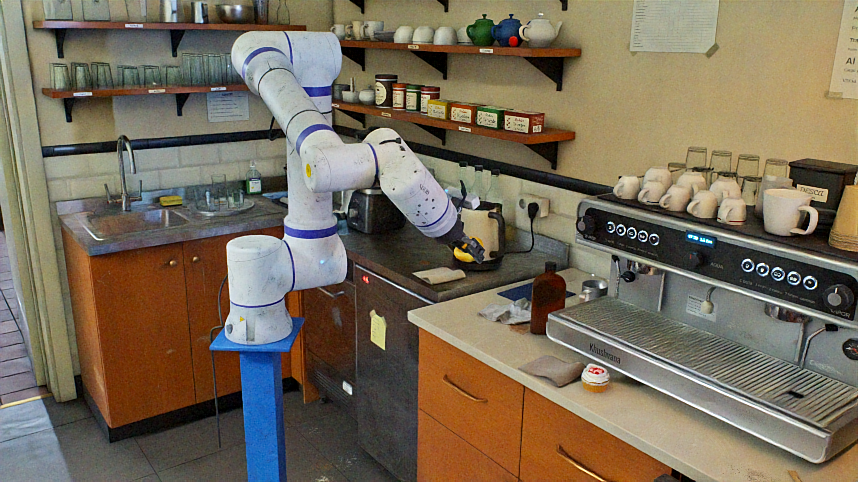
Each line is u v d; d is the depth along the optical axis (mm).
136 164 3313
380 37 3063
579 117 2499
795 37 1868
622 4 2281
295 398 3421
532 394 1836
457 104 2708
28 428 3134
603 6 2342
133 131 3268
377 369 2735
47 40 2977
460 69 2973
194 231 2933
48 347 3271
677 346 1726
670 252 1674
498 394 1949
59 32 2954
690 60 2121
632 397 1700
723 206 1609
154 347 2978
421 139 3273
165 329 2988
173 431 3128
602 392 1721
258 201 3429
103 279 2787
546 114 2623
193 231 2930
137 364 2951
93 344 2959
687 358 1662
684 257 1611
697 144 2147
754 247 1506
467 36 2760
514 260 2618
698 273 1623
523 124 2445
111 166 3247
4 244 5730
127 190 3315
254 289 2034
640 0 2224
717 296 1773
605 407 1653
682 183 1810
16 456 2931
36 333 3417
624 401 1681
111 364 2886
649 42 2222
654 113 2251
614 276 2028
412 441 2611
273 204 3389
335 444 3049
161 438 3074
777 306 1487
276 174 3751
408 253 2681
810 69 1851
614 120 2380
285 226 2106
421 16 3126
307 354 3279
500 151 2856
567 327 1870
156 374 3011
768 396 1495
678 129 2191
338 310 2959
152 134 3322
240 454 2967
